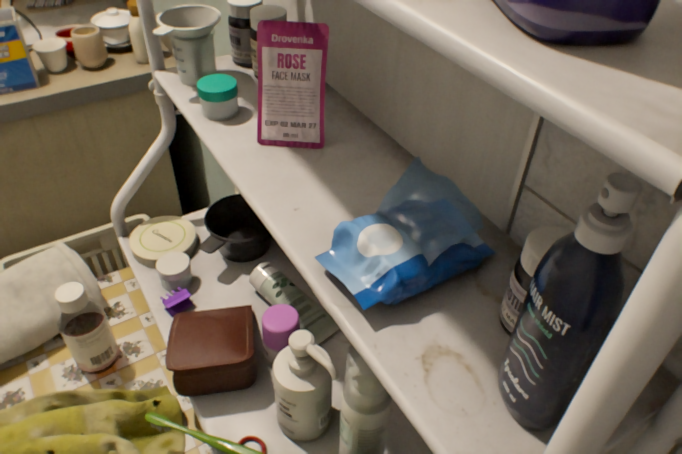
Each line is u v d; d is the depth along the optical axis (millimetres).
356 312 443
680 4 251
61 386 723
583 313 292
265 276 754
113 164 1407
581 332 298
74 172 1366
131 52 1378
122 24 1338
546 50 212
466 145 548
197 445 669
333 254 471
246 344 652
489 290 463
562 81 194
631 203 264
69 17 1510
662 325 182
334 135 631
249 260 823
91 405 662
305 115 594
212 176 1506
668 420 370
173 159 1915
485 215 559
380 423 513
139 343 775
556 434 251
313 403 572
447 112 557
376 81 650
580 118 181
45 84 1249
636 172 170
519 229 508
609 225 271
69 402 680
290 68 579
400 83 610
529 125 469
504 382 374
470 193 568
